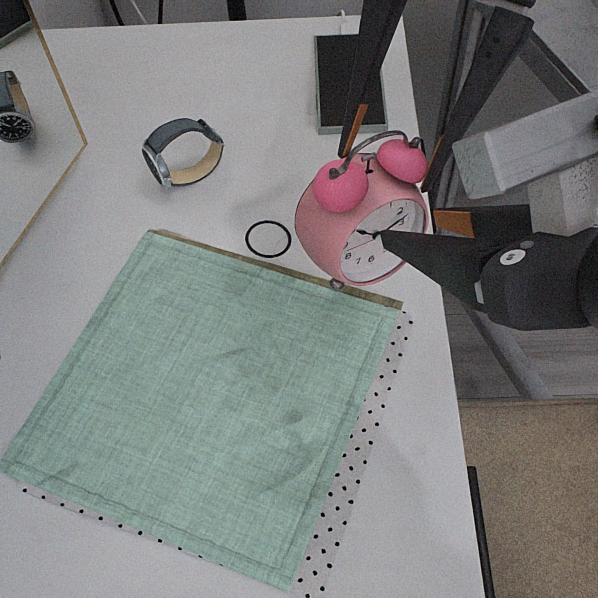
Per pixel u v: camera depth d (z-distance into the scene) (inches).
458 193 66.23
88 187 29.49
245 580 21.52
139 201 29.03
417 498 22.58
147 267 27.17
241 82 32.30
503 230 15.60
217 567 21.73
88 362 25.21
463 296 13.78
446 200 53.42
